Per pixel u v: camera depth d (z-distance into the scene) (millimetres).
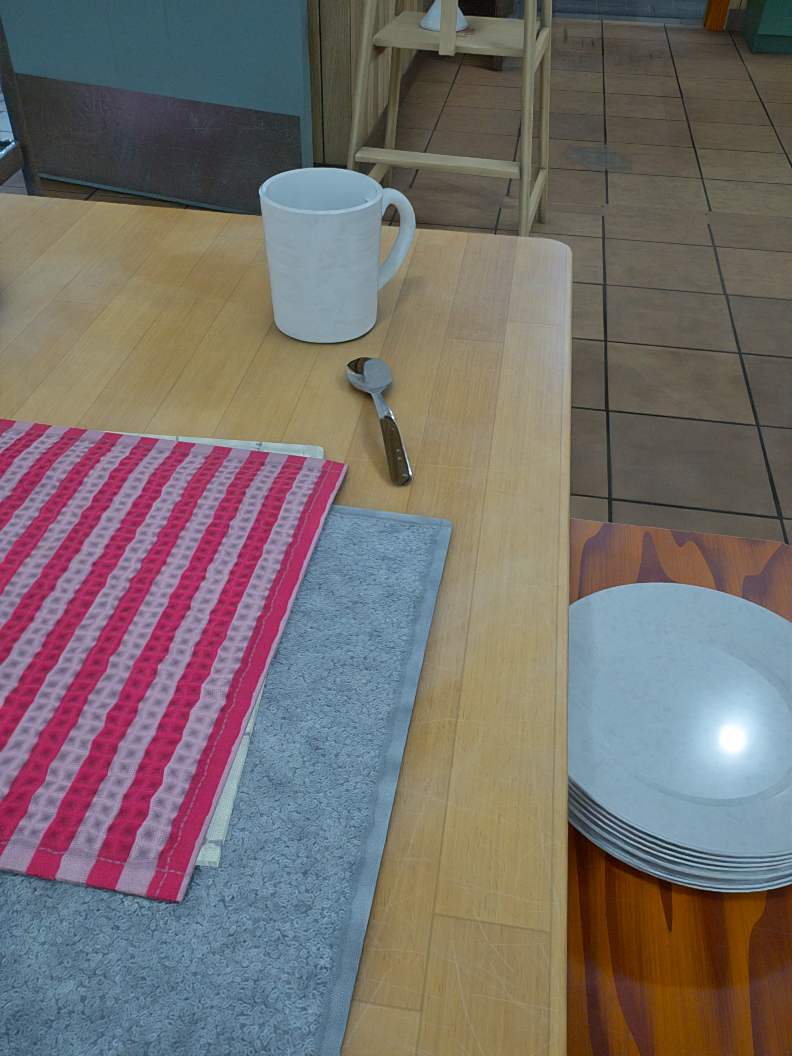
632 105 3617
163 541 458
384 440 531
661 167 3089
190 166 2660
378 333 647
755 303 2340
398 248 654
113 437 532
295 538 462
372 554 463
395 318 665
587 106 3599
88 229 771
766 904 629
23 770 355
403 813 356
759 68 4053
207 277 709
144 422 556
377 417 566
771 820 612
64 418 557
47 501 480
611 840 624
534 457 537
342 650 413
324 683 399
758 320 2270
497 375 607
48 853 329
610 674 716
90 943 311
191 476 499
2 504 477
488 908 327
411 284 707
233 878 330
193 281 703
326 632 422
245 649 404
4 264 717
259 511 477
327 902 323
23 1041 288
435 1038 295
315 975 304
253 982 302
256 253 744
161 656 400
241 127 2530
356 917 320
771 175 3048
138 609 422
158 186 2739
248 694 385
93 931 314
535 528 488
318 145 2765
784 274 2472
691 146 3260
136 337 635
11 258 725
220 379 596
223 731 371
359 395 585
